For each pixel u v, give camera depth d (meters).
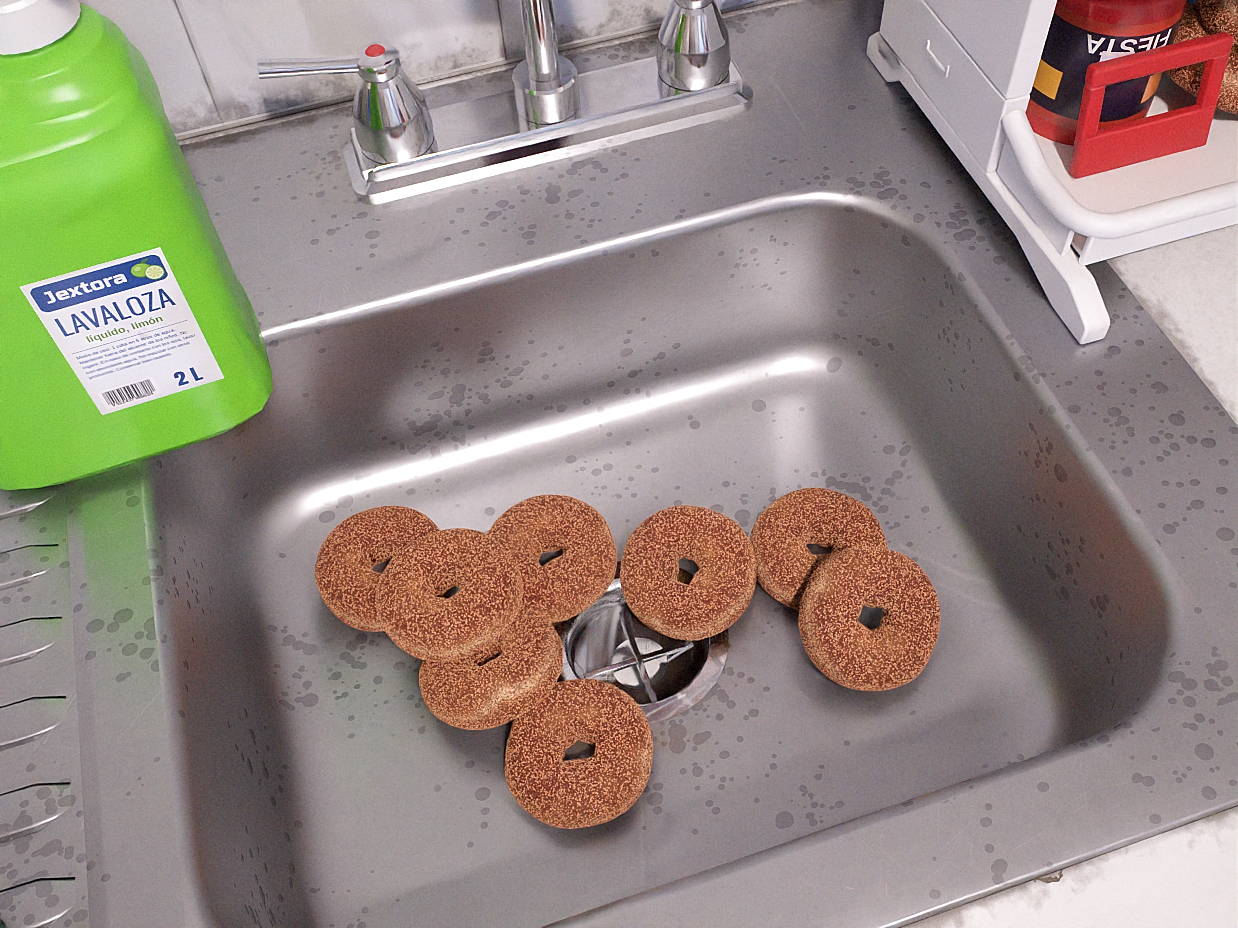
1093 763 0.528
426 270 0.723
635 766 0.657
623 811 0.659
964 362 0.719
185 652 0.598
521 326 0.755
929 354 0.760
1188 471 0.615
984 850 0.508
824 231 0.766
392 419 0.781
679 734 0.697
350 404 0.759
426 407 0.782
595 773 0.653
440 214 0.752
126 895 0.512
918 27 0.744
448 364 0.760
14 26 0.473
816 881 0.503
